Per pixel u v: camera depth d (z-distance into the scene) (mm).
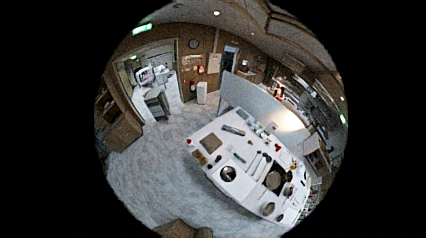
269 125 1028
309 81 1104
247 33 1174
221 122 1082
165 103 1661
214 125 1032
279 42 849
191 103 2570
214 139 899
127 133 957
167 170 1195
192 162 1449
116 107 634
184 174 1248
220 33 1358
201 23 810
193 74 2029
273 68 4484
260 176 657
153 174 1018
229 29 1168
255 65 4039
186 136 1801
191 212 728
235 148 873
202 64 1967
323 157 872
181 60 1438
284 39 291
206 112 2408
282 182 580
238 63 2972
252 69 4164
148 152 1279
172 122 1967
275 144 937
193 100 2687
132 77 2504
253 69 4246
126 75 1489
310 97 2831
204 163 711
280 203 400
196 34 1068
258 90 1030
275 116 1007
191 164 1417
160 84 3189
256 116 1296
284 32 359
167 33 630
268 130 1056
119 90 567
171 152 1470
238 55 2640
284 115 879
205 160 714
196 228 444
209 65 2025
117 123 619
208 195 1061
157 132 1672
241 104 1426
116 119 632
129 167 791
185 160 1442
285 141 1010
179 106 2397
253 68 4154
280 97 1439
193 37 1102
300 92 3524
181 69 1633
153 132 1638
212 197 1043
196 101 2673
